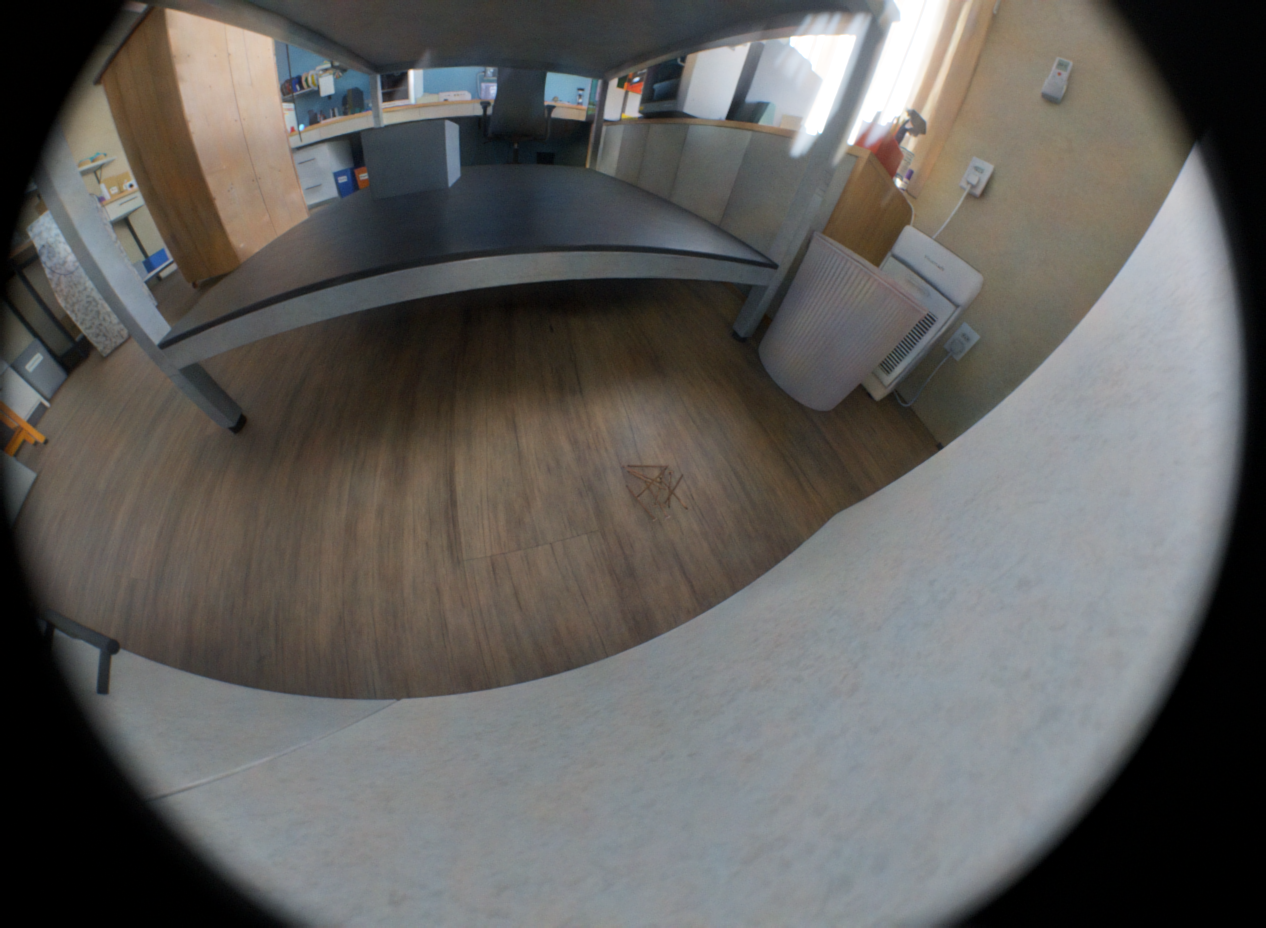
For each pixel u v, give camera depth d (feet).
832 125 0.927
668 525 1.125
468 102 4.628
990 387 1.381
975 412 1.560
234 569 0.379
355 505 0.838
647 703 0.266
